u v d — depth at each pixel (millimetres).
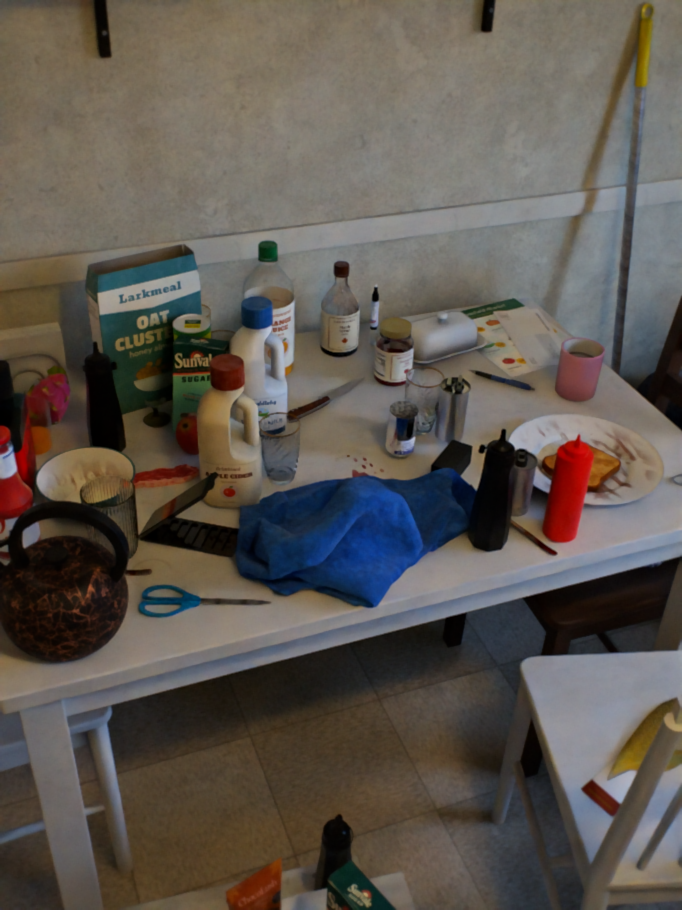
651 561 1724
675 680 1760
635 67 2086
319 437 1818
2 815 2021
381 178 2019
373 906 1173
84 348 1994
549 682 1748
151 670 1380
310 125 1903
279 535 1474
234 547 1558
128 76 1736
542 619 1953
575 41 2004
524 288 2307
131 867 1929
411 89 1936
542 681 1749
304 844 1987
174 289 1782
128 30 1695
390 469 1745
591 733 1661
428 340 2015
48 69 1684
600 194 2218
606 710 1701
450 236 2156
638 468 1746
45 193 1797
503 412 1902
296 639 1511
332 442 1806
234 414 1653
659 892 1487
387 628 1572
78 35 1671
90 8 1655
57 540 1382
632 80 2101
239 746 2173
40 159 1761
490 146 2068
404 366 1940
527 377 2008
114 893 1893
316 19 1797
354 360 2044
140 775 2106
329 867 1549
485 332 2154
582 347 1951
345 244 2058
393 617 1563
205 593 1482
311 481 1710
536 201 2168
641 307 2471
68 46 1675
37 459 1739
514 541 1598
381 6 1825
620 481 1727
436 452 1790
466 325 2055
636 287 2429
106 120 1764
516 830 2025
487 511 1532
